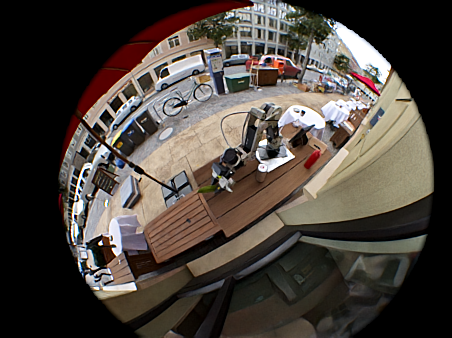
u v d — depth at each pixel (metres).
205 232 0.900
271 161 0.714
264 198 0.641
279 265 1.008
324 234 0.475
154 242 0.832
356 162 0.299
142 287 0.322
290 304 0.739
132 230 0.931
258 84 3.052
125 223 0.885
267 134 0.571
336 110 1.580
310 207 0.645
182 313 0.396
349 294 0.404
